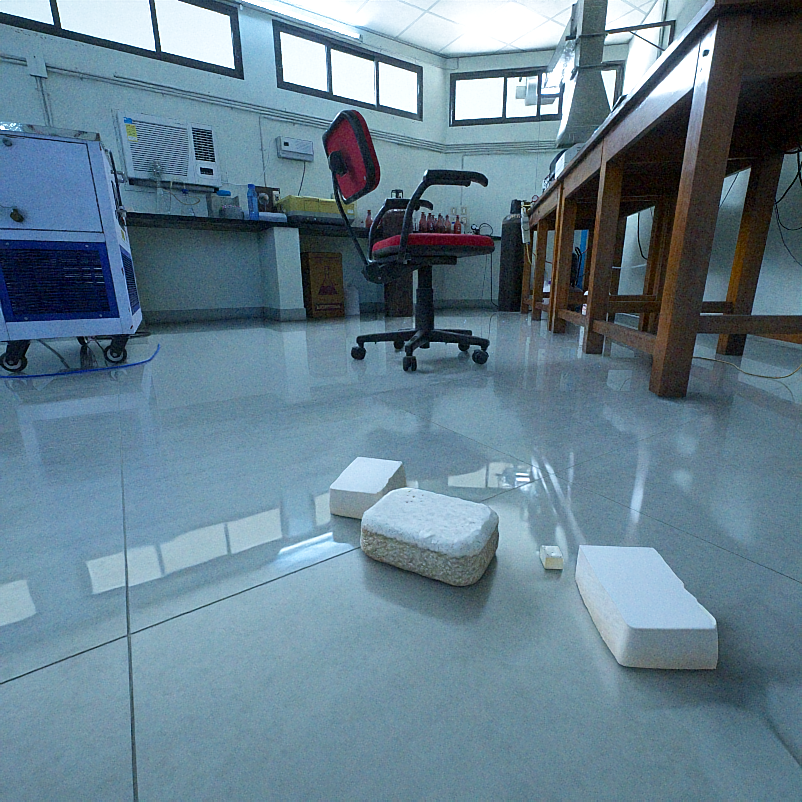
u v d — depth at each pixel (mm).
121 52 3049
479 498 638
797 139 1362
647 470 726
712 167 1002
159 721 318
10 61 2751
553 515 590
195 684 347
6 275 1492
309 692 339
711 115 975
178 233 3483
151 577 474
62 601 439
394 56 4136
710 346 2039
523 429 931
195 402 1167
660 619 353
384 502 527
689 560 493
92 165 1532
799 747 296
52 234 1524
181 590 453
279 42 3585
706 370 1509
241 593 448
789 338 1463
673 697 332
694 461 760
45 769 287
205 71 3342
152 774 283
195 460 785
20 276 1510
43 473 737
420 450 821
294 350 2040
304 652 376
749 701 328
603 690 338
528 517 586
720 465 743
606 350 1953
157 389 1314
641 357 1771
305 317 3697
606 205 1709
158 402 1170
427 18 3758
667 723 313
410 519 489
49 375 1521
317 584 460
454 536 453
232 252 3734
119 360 1739
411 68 4267
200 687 344
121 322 1684
